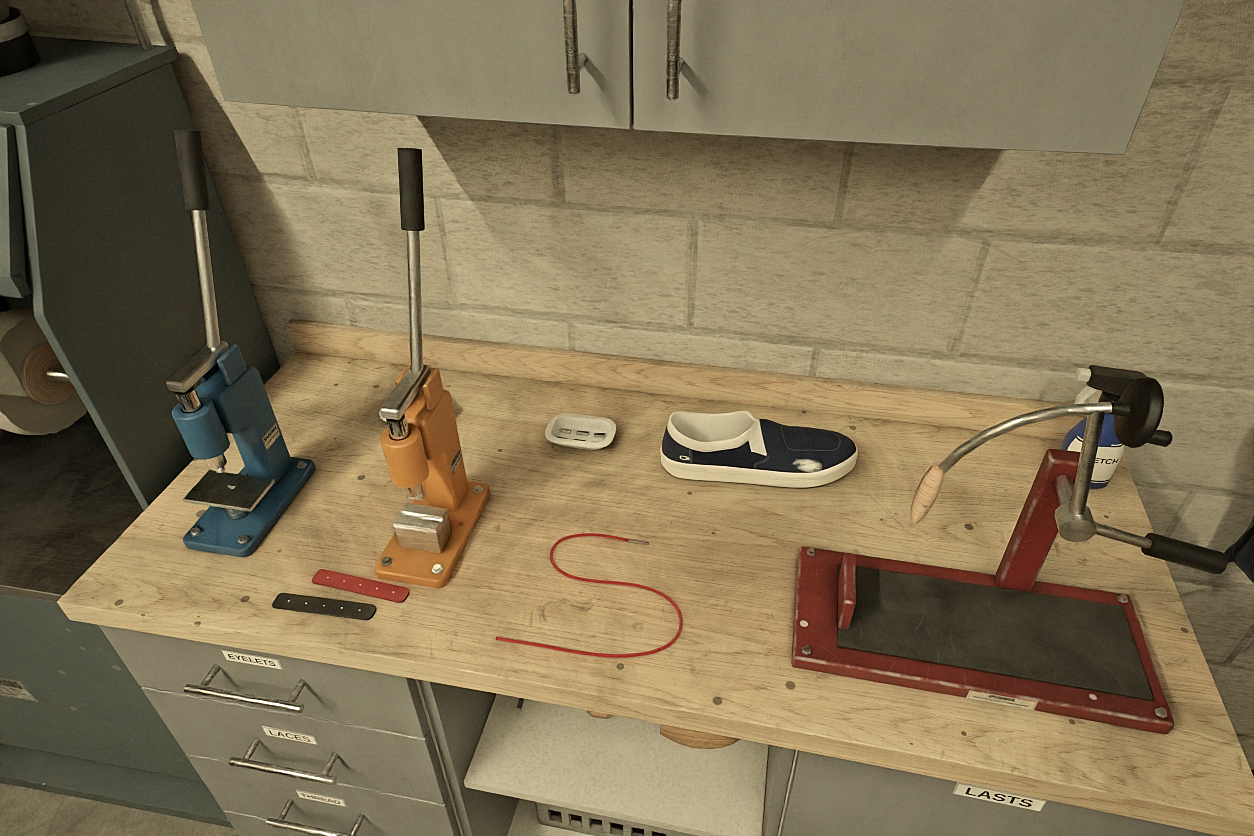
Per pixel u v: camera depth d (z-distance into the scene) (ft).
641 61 2.542
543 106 2.694
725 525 3.783
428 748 3.857
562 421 4.319
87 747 4.950
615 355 4.529
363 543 3.730
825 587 3.404
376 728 3.824
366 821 4.515
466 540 3.707
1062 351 3.999
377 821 4.485
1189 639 3.282
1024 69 2.345
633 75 2.574
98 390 3.701
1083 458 2.641
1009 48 2.321
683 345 4.431
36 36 4.033
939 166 3.576
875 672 3.097
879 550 3.654
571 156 3.893
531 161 3.952
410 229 3.135
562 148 3.878
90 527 4.205
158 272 3.960
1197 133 3.307
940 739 2.958
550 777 4.224
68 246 3.469
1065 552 3.635
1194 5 3.056
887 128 2.515
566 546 3.696
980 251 3.773
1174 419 4.107
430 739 3.868
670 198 3.920
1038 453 4.143
